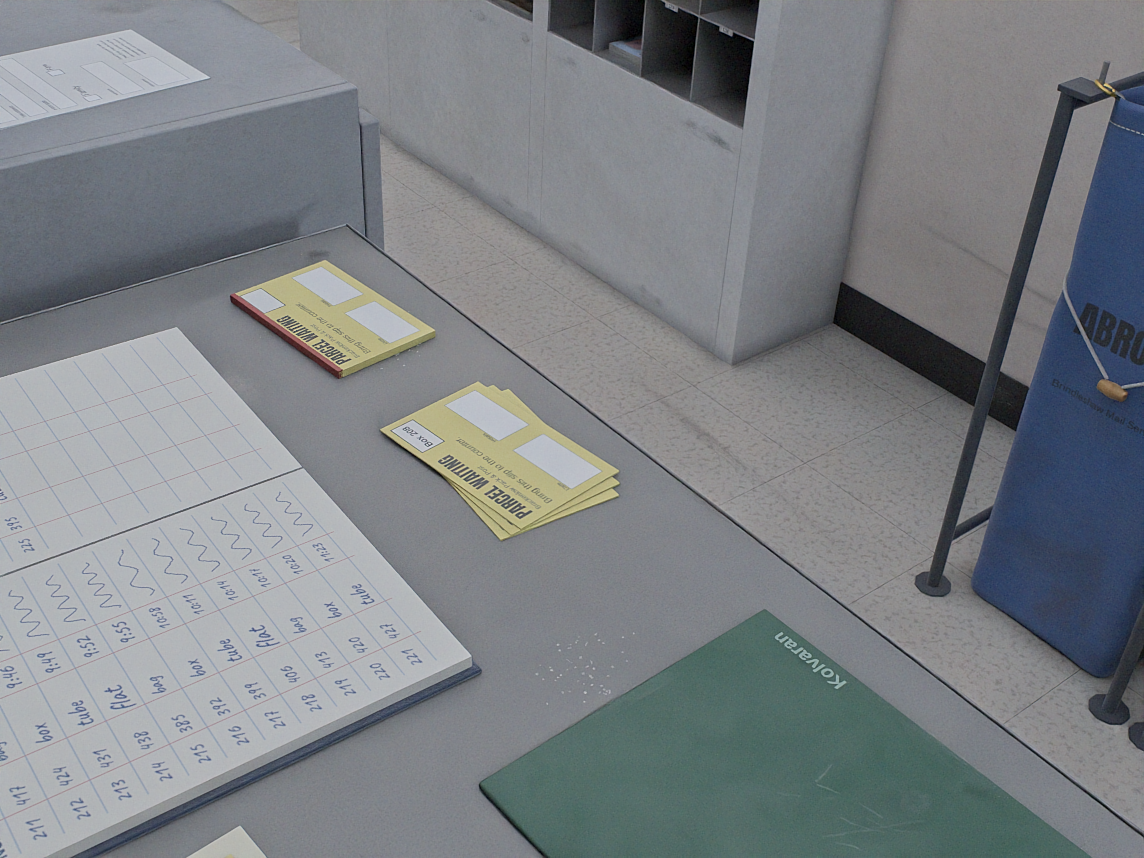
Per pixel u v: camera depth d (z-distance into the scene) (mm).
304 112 1126
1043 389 1943
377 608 765
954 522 2112
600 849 649
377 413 936
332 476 877
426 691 727
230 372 968
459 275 2947
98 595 763
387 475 881
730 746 705
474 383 966
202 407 913
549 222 3046
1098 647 2020
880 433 2541
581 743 701
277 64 1177
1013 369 2526
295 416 929
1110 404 1862
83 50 1177
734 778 688
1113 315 1815
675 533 848
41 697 700
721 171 2533
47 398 913
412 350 1003
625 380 2645
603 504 867
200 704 701
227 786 670
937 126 2476
